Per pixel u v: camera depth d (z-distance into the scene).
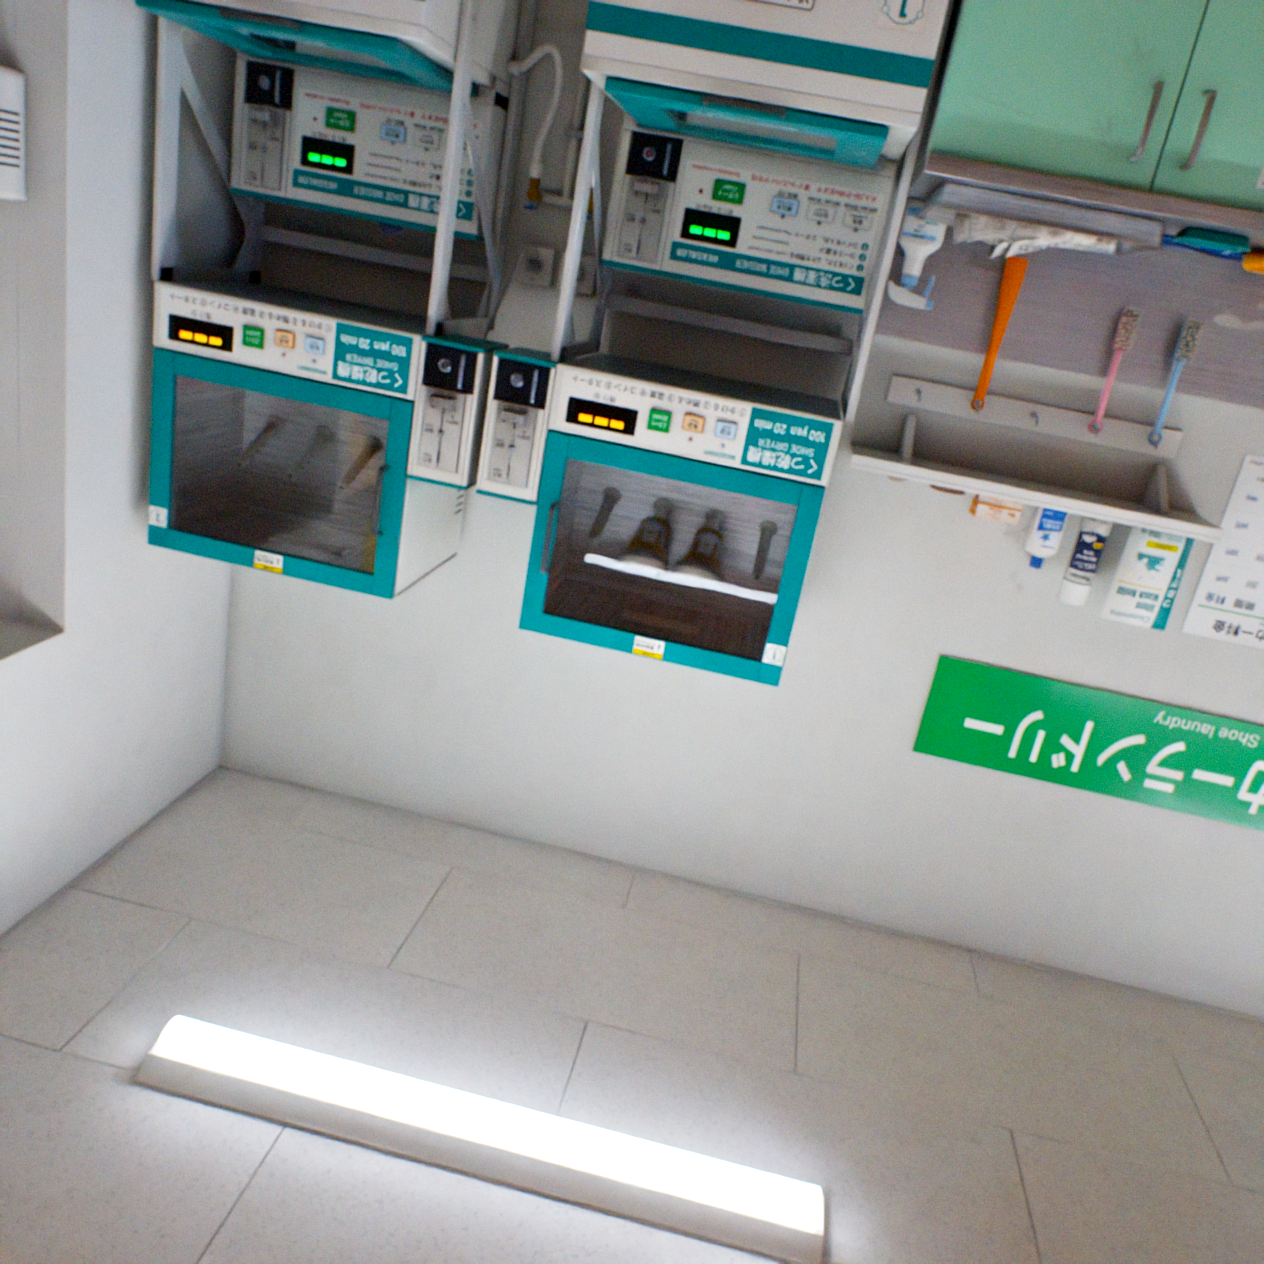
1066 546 2.527
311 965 2.346
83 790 2.426
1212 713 2.590
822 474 2.087
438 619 2.830
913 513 2.559
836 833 2.836
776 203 2.206
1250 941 2.747
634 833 2.928
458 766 2.951
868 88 1.737
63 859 2.408
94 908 2.393
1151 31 1.743
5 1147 1.782
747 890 2.926
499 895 2.724
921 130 1.901
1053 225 1.889
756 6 1.727
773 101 1.764
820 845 2.853
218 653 2.911
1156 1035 2.664
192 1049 1.983
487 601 2.794
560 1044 2.253
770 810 2.845
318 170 2.332
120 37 2.008
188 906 2.460
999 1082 2.391
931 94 1.883
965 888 2.825
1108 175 1.813
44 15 1.874
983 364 2.394
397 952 2.444
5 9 1.881
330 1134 1.922
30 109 1.926
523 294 2.549
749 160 2.195
